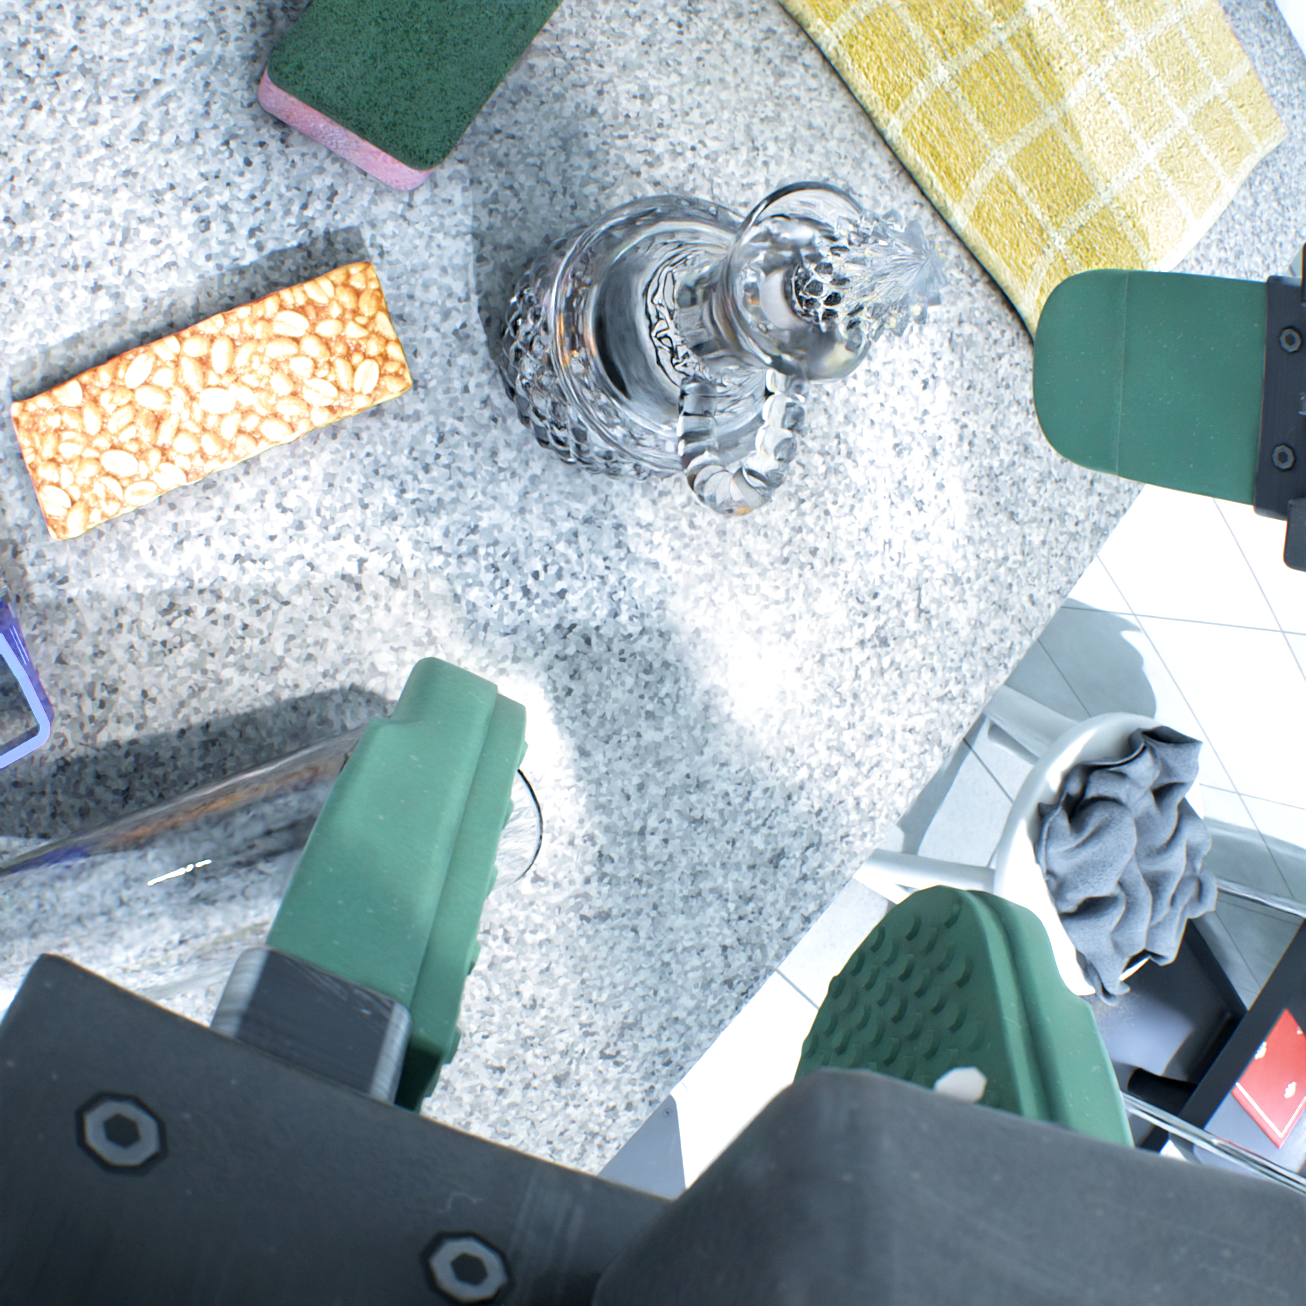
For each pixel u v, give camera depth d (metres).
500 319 0.371
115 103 0.308
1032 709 1.207
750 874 0.432
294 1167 0.052
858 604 0.439
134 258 0.319
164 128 0.316
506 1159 0.058
